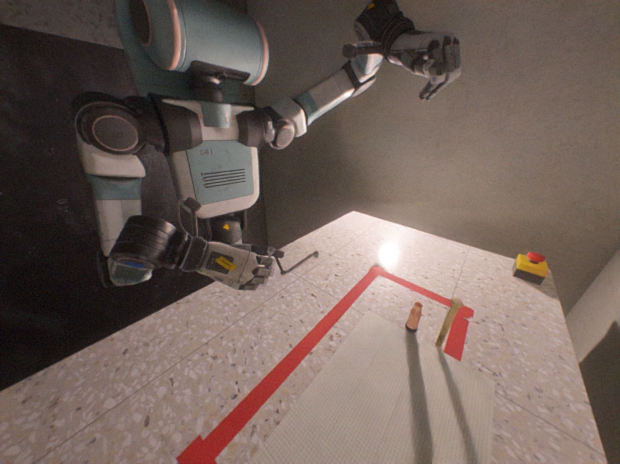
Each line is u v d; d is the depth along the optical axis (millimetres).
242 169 614
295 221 1840
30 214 697
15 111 619
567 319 884
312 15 1170
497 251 982
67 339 865
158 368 397
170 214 1011
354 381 390
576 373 420
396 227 992
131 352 422
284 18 1282
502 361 435
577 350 752
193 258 364
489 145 881
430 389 383
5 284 702
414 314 464
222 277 403
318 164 1479
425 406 359
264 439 315
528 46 733
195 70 428
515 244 932
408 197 1160
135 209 497
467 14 800
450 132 949
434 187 1063
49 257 758
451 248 838
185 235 375
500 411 358
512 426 340
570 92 709
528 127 795
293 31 1273
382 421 339
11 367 770
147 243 327
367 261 736
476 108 869
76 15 932
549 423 346
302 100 666
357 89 713
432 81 346
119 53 736
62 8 901
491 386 391
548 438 329
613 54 637
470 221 1012
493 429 336
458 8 810
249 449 304
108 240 487
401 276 669
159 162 917
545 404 370
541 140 785
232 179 605
